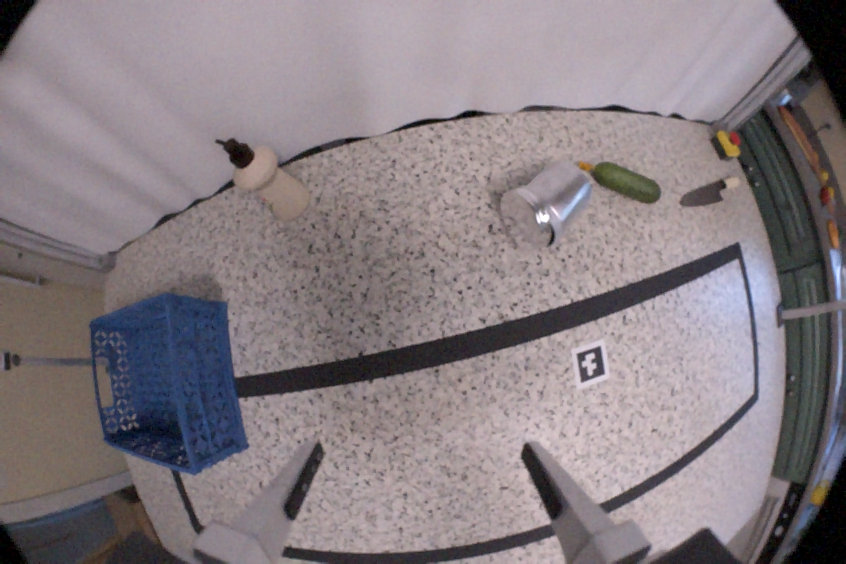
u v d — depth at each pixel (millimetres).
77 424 491
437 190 396
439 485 327
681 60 209
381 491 333
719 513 204
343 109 359
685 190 350
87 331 690
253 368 381
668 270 335
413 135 417
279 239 410
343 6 187
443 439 339
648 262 342
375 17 212
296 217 399
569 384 332
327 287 389
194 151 335
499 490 316
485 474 323
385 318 373
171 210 443
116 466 608
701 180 348
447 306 367
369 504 331
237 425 357
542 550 284
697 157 356
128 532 577
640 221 354
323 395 365
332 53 252
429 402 349
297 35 216
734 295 303
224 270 414
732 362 283
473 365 351
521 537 295
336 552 317
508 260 368
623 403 315
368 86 314
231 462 360
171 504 353
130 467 376
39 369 371
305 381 370
